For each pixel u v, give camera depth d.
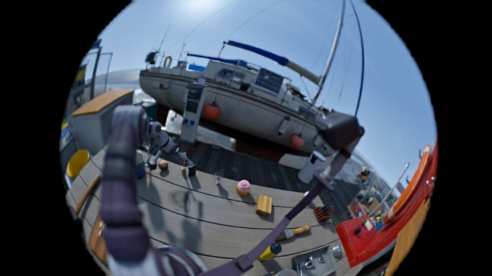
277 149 3.449
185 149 1.910
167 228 0.249
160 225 0.244
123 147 0.072
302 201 0.260
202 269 0.166
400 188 0.362
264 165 2.440
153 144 1.635
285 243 0.342
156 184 0.356
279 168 2.557
